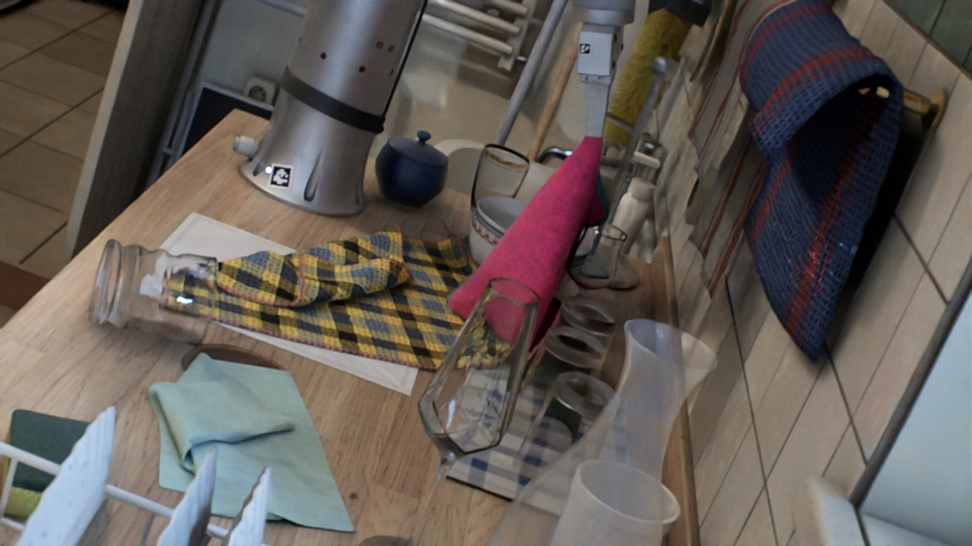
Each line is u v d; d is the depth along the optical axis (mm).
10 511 986
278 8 2973
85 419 1138
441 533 1171
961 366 838
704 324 1522
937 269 868
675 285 1783
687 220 1676
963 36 975
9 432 1042
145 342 1289
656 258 1956
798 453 1019
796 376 1097
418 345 1478
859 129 1011
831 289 1010
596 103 1479
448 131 3091
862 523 864
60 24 5223
